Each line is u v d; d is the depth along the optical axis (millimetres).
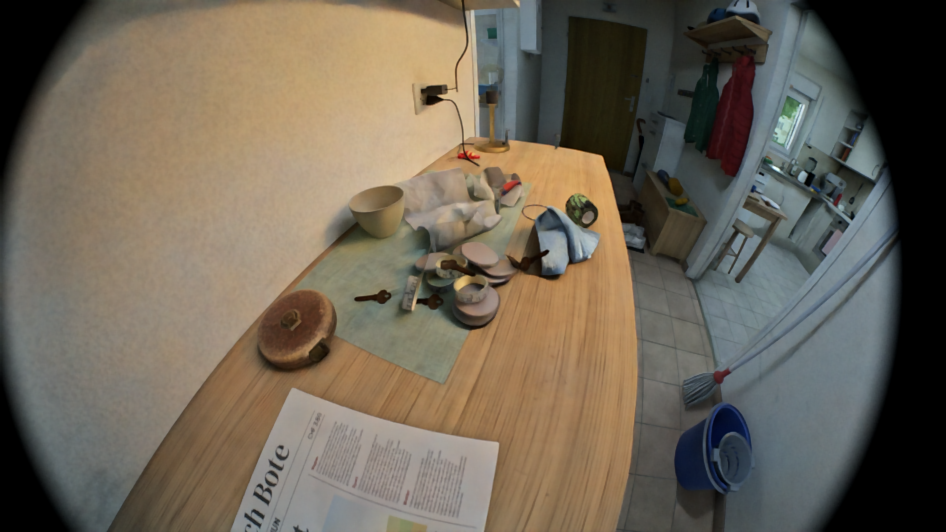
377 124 470
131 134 111
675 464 669
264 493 158
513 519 153
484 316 293
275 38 209
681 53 1308
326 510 156
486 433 214
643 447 782
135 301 156
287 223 354
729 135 832
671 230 1452
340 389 254
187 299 223
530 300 327
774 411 410
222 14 131
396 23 387
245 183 268
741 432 509
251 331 315
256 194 289
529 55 1548
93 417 91
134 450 132
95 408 96
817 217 1041
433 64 564
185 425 198
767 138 607
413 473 186
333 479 179
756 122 623
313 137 346
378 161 513
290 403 234
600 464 174
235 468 175
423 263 365
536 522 147
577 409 219
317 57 283
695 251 1383
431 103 581
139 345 161
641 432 833
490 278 343
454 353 280
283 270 369
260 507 147
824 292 297
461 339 293
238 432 206
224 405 229
